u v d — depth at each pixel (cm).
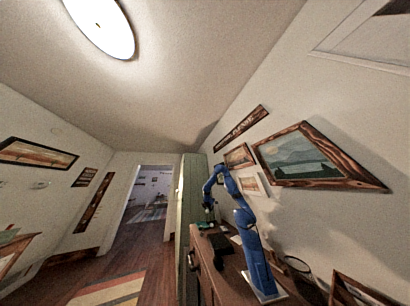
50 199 116.2
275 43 60.9
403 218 22.8
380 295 22.9
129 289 88.5
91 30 48.8
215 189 123.8
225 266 43.2
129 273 104.6
